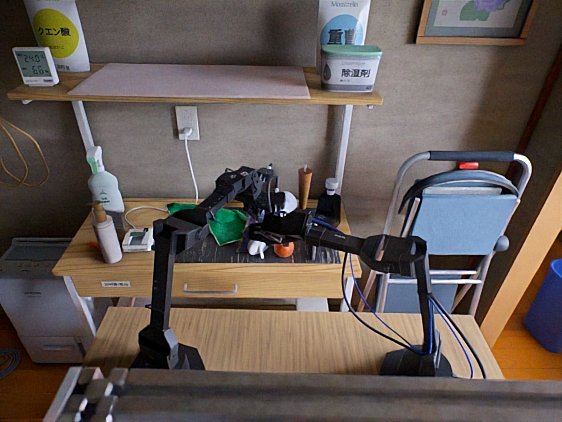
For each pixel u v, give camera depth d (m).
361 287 1.820
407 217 1.291
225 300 1.860
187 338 1.109
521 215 1.403
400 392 0.160
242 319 1.169
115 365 1.034
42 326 1.487
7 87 1.247
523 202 1.393
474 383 0.163
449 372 0.946
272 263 1.191
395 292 1.575
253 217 1.254
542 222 1.305
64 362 1.629
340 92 0.997
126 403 0.153
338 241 0.860
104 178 1.295
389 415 0.151
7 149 1.376
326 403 0.154
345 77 0.976
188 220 0.906
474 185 1.216
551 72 1.234
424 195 1.170
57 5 1.013
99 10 1.121
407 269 0.774
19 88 0.972
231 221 1.352
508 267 1.445
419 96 1.284
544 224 1.310
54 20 1.022
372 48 0.979
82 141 1.362
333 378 0.163
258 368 1.035
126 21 1.139
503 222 1.228
